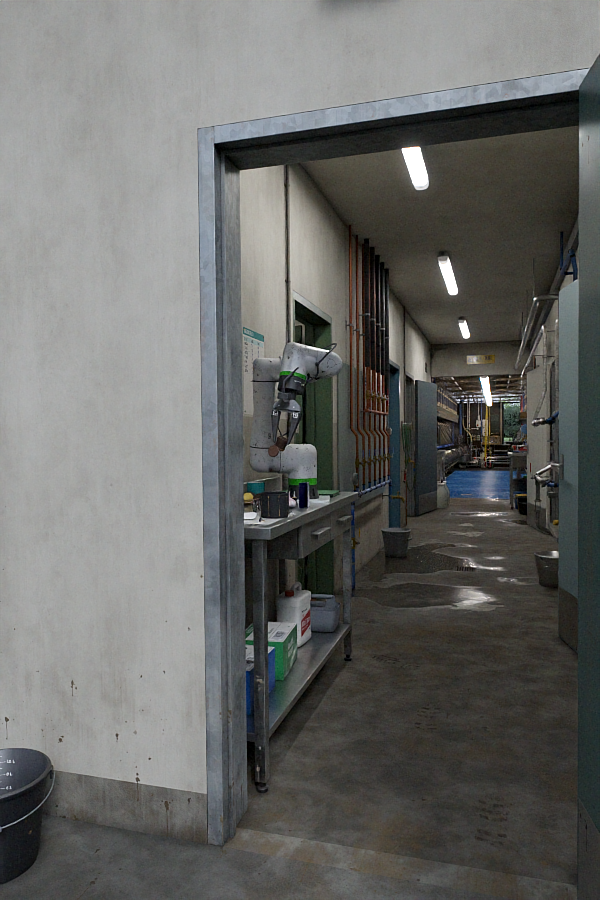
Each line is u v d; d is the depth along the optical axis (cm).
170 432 193.7
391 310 769.8
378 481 672.4
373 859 186.5
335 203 482.0
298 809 211.9
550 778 229.5
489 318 963.3
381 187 451.9
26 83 204.1
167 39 190.2
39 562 208.1
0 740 214.5
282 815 208.7
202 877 179.6
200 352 190.2
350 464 543.1
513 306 875.1
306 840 195.6
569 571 368.3
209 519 191.0
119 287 197.1
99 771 204.2
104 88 196.5
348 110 175.9
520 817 206.3
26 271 206.2
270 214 356.4
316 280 447.8
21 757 199.5
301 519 249.8
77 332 201.6
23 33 203.9
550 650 365.6
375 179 437.7
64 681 206.8
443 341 1193.9
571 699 297.7
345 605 350.8
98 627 202.7
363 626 415.3
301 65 179.2
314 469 303.9
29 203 205.1
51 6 200.8
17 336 207.9
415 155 378.9
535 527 834.9
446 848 191.2
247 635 278.8
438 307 876.8
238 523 204.7
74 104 199.5
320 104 178.1
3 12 205.7
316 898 171.0
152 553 196.6
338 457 505.9
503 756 245.6
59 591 206.3
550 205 490.7
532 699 298.2
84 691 204.8
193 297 190.4
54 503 205.9
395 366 799.8
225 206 192.1
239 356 205.7
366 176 432.5
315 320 472.5
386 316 671.6
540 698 299.2
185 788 195.9
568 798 216.8
